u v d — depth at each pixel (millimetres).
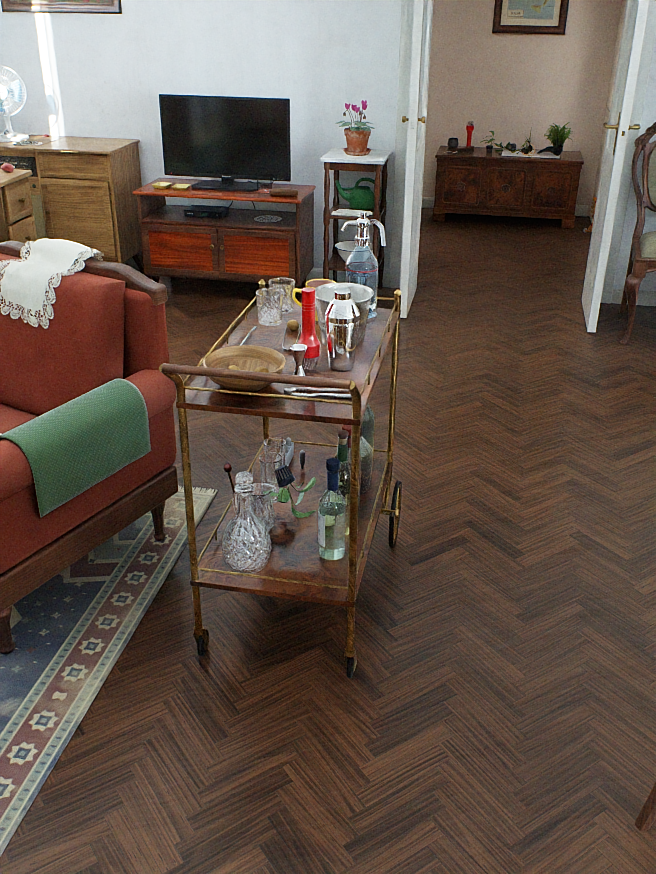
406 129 4797
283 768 2043
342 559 2324
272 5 4656
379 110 4791
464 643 2433
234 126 4710
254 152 4753
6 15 4955
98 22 4873
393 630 2478
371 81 4731
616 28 6225
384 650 2404
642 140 4468
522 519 2994
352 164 4623
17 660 2348
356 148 4670
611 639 2453
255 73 4831
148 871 1805
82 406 2342
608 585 2672
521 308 4916
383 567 2743
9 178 4272
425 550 2827
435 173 6927
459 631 2477
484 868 1818
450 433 3556
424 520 2983
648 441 3510
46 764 2040
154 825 1902
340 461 2321
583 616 2541
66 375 2549
